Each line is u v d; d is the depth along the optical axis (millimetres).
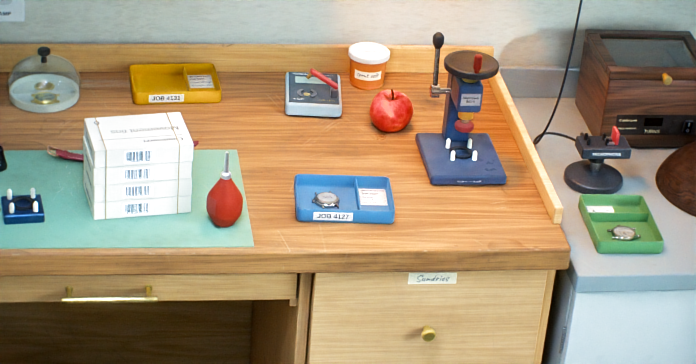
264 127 3034
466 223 2813
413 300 2792
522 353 2875
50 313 3383
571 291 2853
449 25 3261
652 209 2999
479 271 2783
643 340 2898
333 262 2721
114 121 2754
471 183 2909
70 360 3444
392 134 3048
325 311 2778
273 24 3209
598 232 2912
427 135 3012
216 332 3459
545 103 3307
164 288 2745
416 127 3077
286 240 2728
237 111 3076
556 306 2936
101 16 3151
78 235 2689
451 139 2994
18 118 2995
